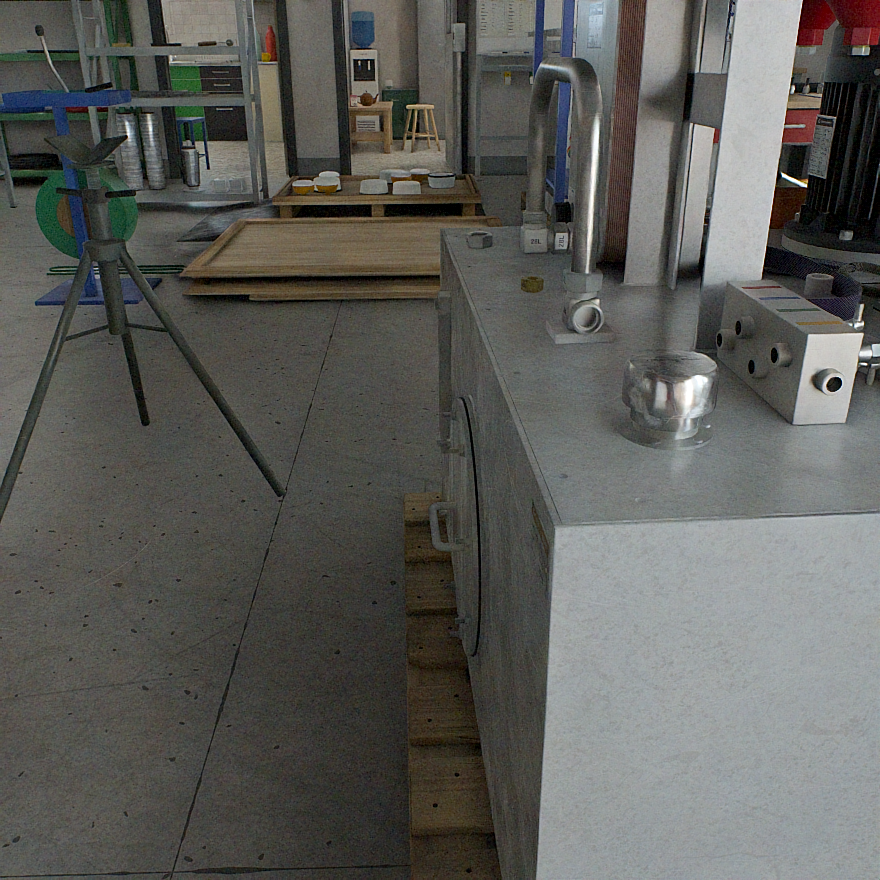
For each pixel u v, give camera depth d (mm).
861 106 1252
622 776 718
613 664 669
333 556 1888
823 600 659
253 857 1187
